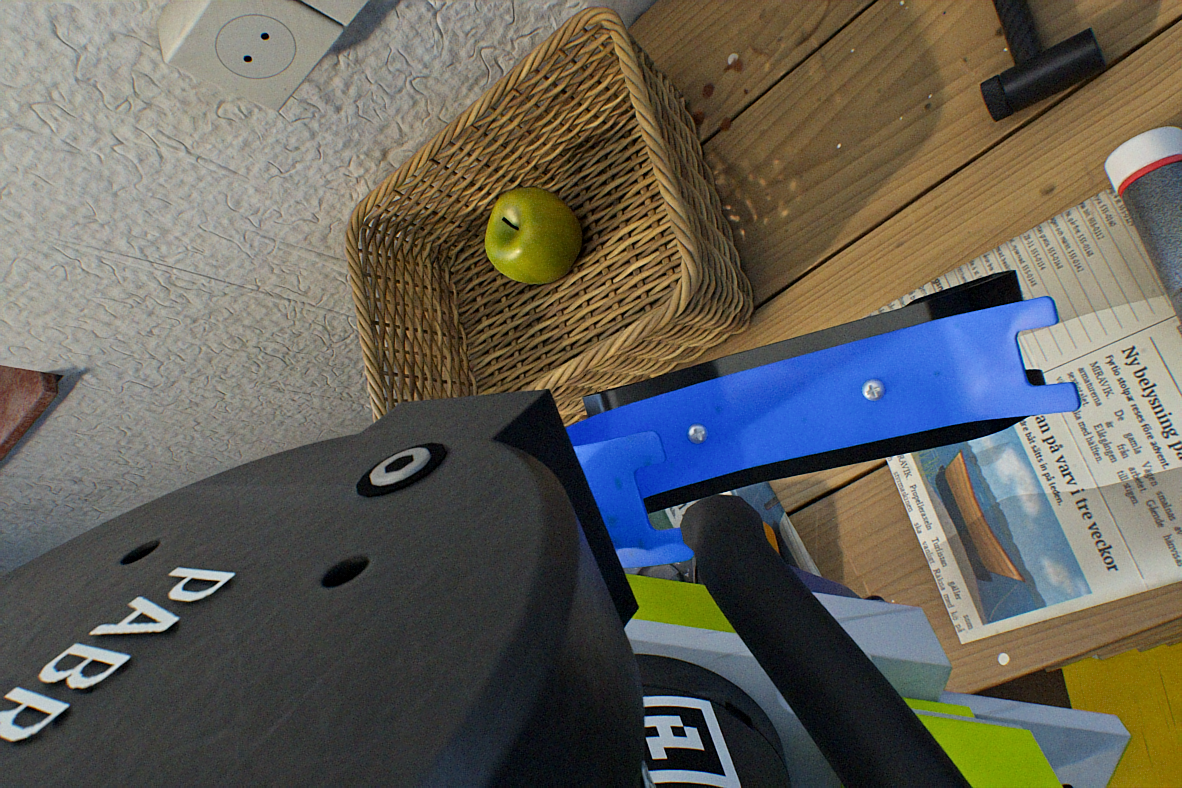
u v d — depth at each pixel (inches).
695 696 6.11
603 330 27.40
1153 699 46.76
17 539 45.58
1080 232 19.66
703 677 6.33
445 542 2.01
